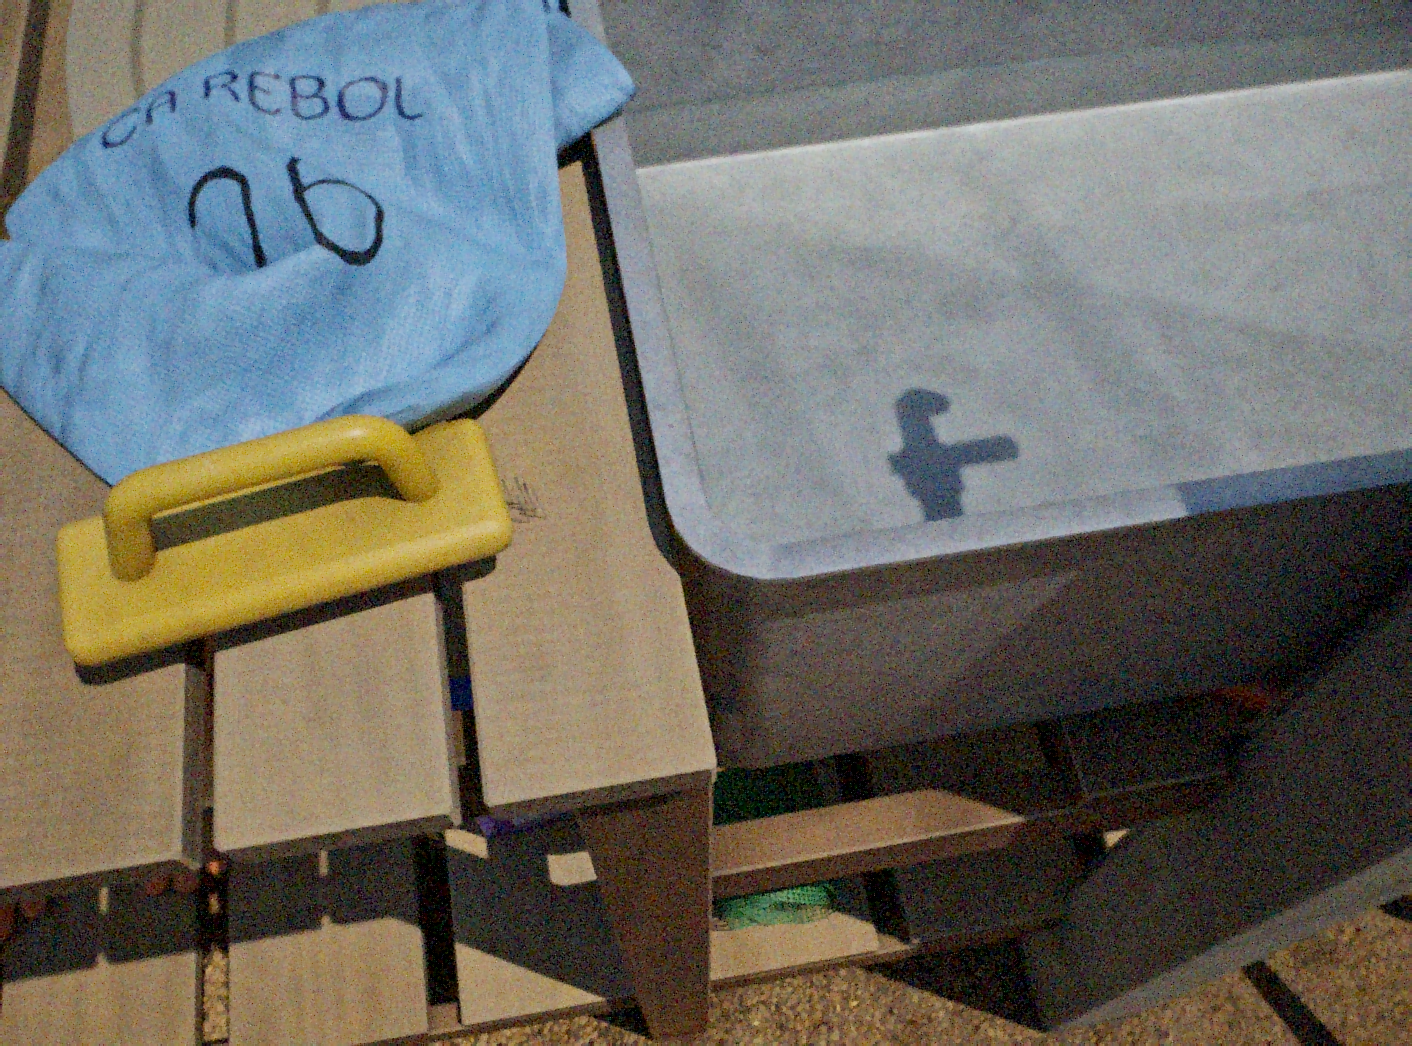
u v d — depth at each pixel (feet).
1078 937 3.291
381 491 1.426
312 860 3.418
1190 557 1.683
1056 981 3.540
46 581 1.521
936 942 3.371
